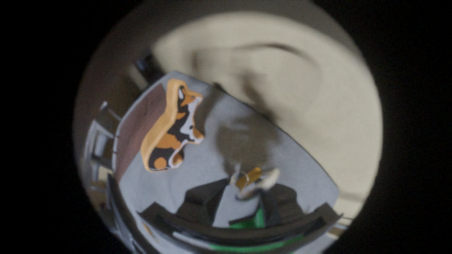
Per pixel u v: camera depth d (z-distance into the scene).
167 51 0.376
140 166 0.166
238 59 0.131
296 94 0.097
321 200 0.065
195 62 0.253
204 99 0.244
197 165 0.153
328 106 0.060
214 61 0.183
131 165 0.171
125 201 0.093
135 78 2.161
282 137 0.153
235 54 0.125
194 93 0.103
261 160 0.141
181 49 0.237
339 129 0.054
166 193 0.127
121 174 0.148
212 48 0.146
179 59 0.339
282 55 0.071
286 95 0.114
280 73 0.095
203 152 0.165
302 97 0.091
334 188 0.061
